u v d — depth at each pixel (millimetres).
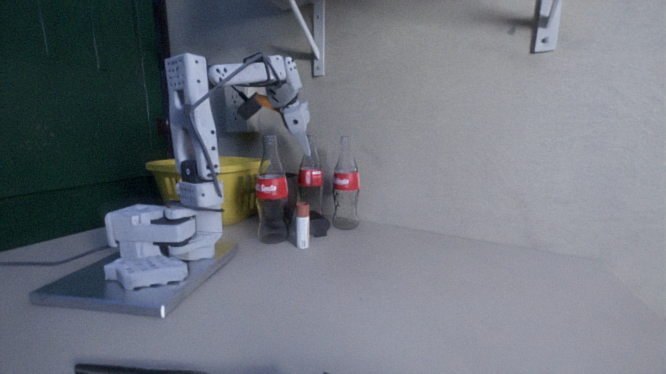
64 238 439
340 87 538
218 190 325
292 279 323
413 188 499
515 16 391
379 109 507
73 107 592
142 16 724
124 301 256
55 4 565
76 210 620
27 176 529
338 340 228
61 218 598
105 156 660
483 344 226
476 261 376
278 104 461
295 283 315
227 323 247
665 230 353
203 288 302
